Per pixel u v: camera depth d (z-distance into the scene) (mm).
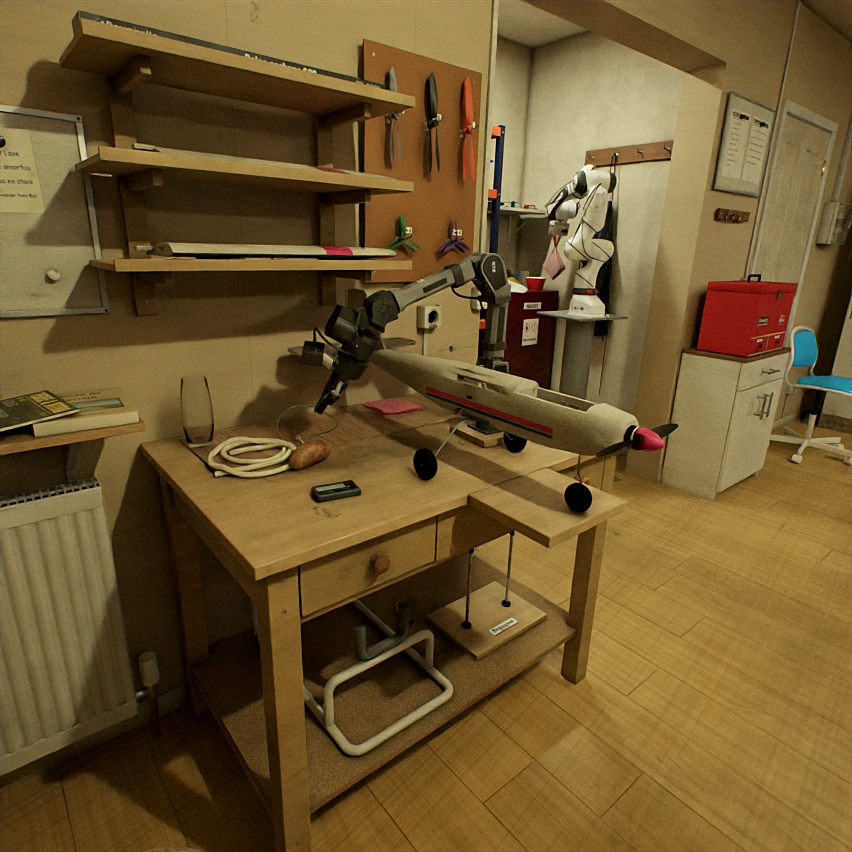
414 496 1081
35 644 1198
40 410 1047
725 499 3000
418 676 1456
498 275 1275
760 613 2056
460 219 1741
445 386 1214
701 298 2961
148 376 1305
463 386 1169
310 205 1451
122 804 1299
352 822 1273
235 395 1452
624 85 3170
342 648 1549
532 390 1102
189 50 965
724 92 2591
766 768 1436
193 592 1425
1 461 1164
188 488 1088
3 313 1093
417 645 1568
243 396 1467
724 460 2887
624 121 3207
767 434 3190
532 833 1261
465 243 1778
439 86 1571
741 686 1706
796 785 1393
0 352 1116
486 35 1667
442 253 1729
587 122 3386
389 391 1774
